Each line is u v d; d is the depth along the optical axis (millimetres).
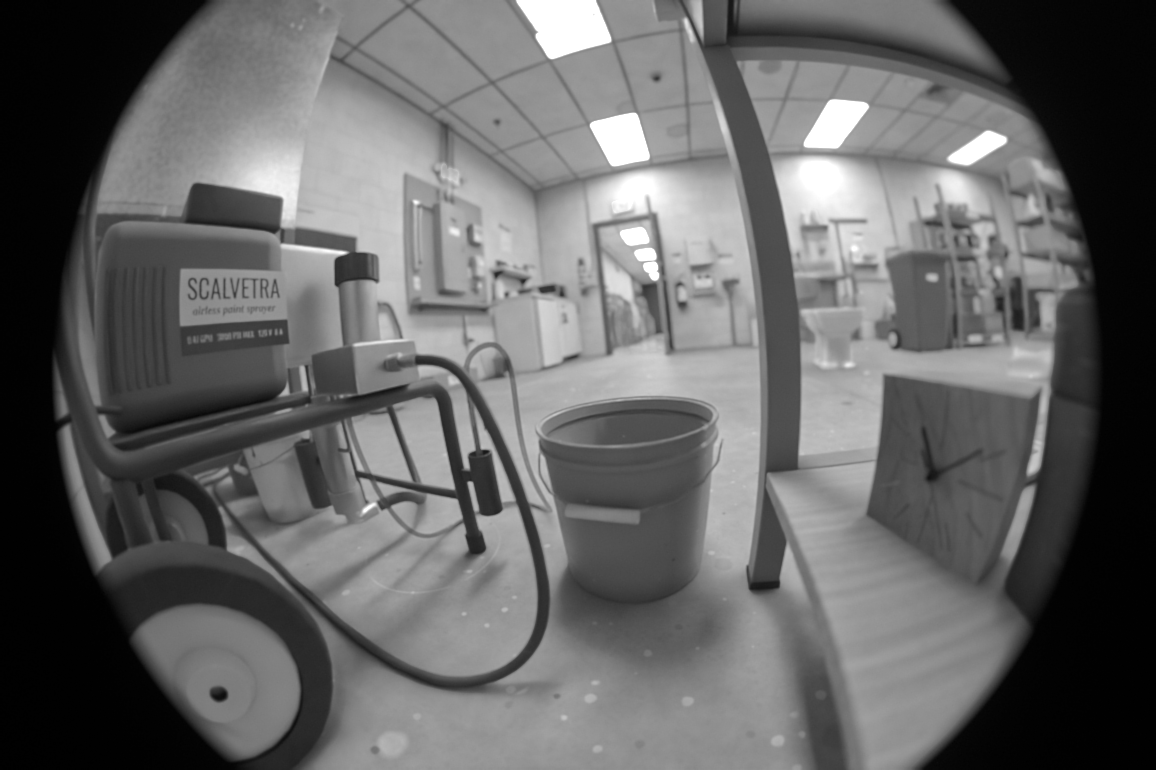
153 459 101
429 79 2061
